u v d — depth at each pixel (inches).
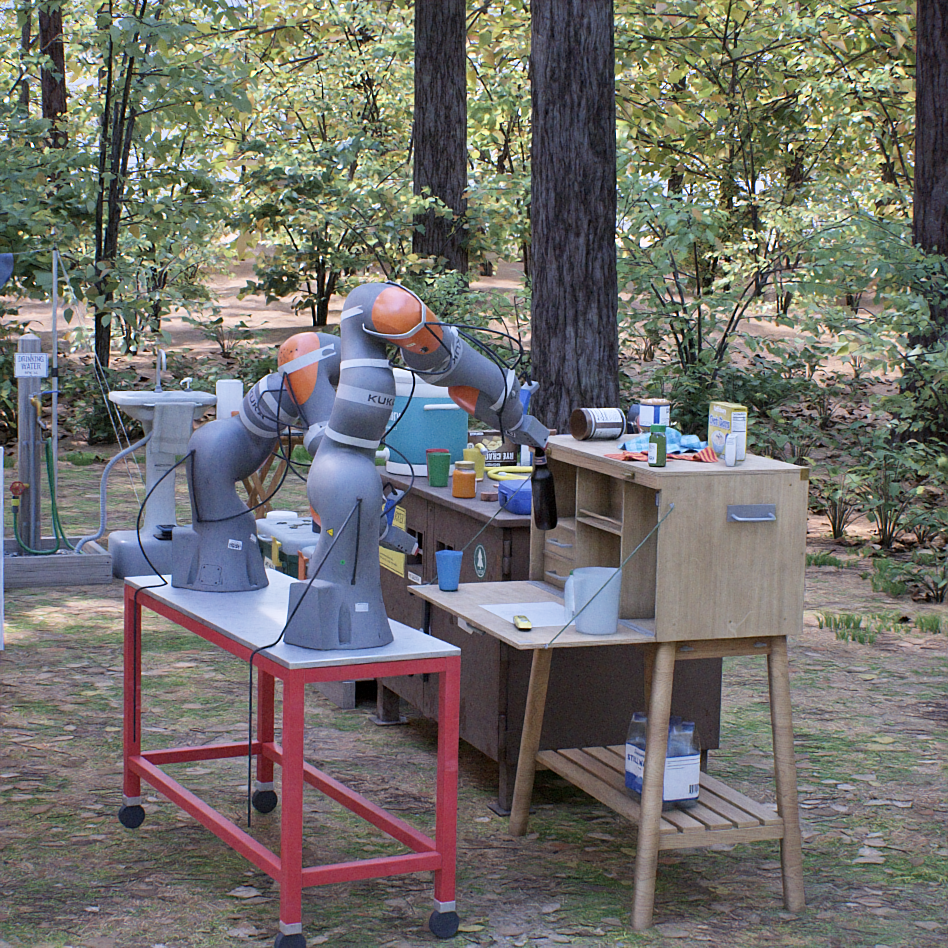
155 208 596.71
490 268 1379.31
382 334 192.99
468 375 200.66
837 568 415.66
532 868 220.10
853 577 404.86
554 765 225.93
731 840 206.06
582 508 217.84
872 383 793.89
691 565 200.63
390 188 970.73
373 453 197.51
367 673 191.17
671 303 674.29
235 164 1762.10
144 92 605.20
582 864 221.96
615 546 219.69
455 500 248.41
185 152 974.02
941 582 375.33
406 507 265.76
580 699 241.00
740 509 201.66
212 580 220.92
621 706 242.96
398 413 269.58
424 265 836.97
